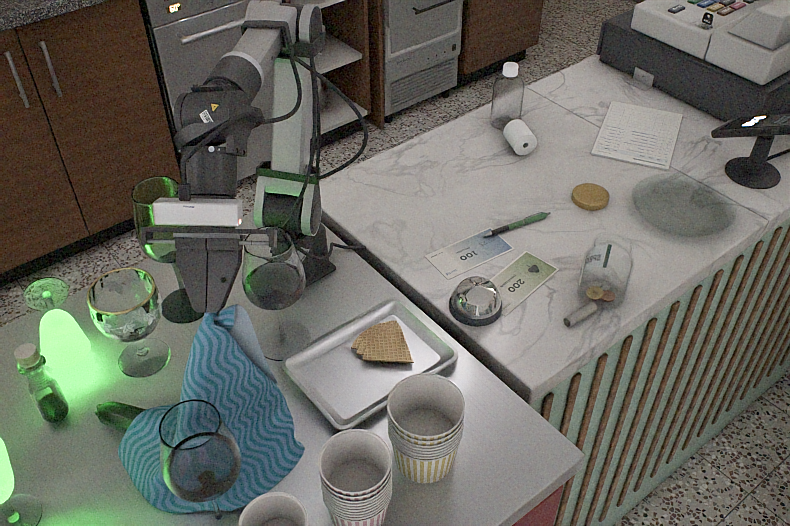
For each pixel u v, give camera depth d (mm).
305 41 1040
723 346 1656
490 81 3505
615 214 1383
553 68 3586
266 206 1179
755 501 1952
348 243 1379
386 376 1116
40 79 2200
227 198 870
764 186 1431
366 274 1276
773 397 2190
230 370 929
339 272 1280
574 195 1404
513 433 1044
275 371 1127
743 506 1943
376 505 886
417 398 996
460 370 1125
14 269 2553
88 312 1220
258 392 997
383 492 878
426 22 3049
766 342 1888
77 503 974
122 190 2568
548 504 1099
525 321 1194
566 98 1676
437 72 3247
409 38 3038
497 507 963
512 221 1372
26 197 2366
